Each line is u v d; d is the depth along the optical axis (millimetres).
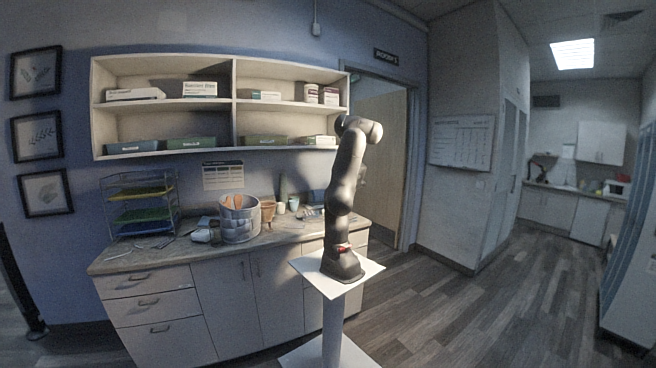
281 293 1149
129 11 865
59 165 864
